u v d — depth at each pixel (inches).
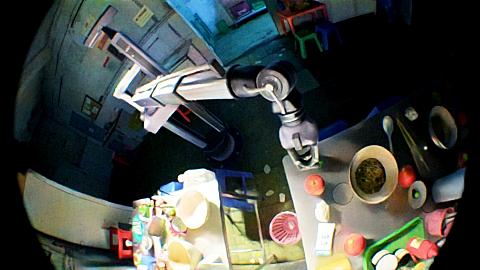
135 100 28.53
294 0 55.21
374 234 10.44
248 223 43.90
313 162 13.31
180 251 20.96
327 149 18.74
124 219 49.87
